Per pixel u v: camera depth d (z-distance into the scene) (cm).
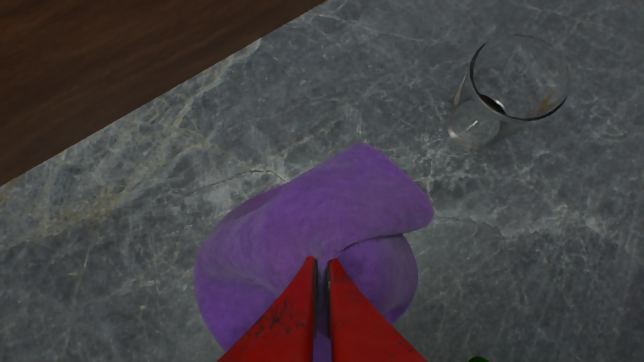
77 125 29.7
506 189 28.3
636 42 30.9
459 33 32.1
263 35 33.1
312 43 32.7
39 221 29.8
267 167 29.9
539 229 27.4
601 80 30.2
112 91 28.7
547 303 26.1
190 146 30.8
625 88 29.9
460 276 26.9
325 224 15.5
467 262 27.1
